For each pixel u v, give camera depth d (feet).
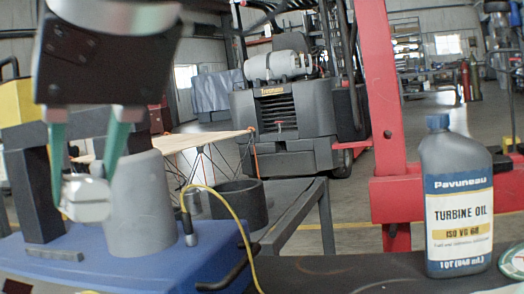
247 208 3.247
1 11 30.685
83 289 1.588
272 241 3.034
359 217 11.670
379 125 3.866
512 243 2.062
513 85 36.610
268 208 3.828
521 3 33.422
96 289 1.575
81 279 1.651
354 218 11.662
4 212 9.282
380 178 3.860
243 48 17.032
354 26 4.900
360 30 3.765
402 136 4.046
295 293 2.083
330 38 15.609
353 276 2.155
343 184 15.342
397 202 3.754
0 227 9.268
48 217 2.219
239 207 3.232
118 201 1.821
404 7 62.711
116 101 0.761
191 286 1.642
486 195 1.785
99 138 1.879
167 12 0.647
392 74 3.743
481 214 1.799
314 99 14.533
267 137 15.473
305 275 2.267
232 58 72.042
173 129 51.066
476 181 1.780
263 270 2.415
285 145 15.893
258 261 2.553
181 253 1.838
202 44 65.575
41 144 2.066
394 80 3.747
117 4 0.579
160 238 1.897
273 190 4.441
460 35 60.024
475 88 33.863
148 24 0.629
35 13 34.836
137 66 0.731
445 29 61.108
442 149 1.811
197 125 51.261
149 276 1.627
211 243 1.914
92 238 2.200
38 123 2.048
